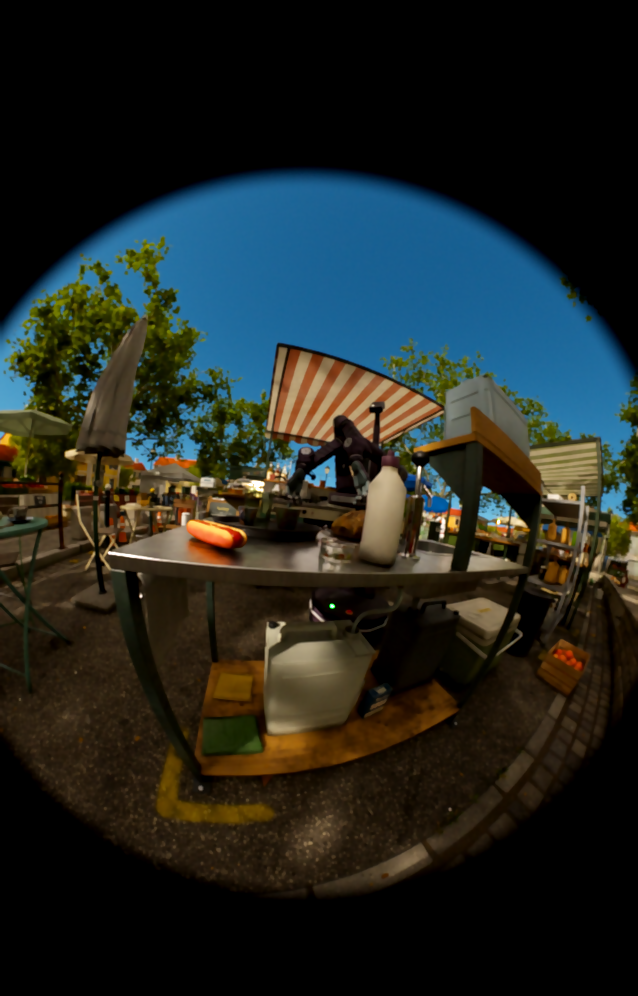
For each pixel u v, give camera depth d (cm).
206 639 104.8
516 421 33.7
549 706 36.8
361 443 77.0
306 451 84.2
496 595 217.3
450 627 67.3
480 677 50.1
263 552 29.8
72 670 44.3
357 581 25.4
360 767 40.7
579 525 72.5
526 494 44.6
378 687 58.6
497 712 50.0
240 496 176.4
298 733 49.1
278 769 34.7
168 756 33.4
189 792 23.9
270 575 22.6
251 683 69.0
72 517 174.7
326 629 52.1
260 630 125.9
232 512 272.1
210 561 21.9
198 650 93.6
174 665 77.3
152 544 24.2
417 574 27.9
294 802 27.8
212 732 42.2
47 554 114.2
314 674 44.1
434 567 32.5
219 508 271.8
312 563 27.2
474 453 28.1
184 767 31.8
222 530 26.5
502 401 31.1
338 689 47.4
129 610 19.1
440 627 65.0
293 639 51.4
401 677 65.7
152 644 32.5
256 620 137.4
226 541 25.6
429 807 20.1
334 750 42.7
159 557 19.8
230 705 56.5
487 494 888.5
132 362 81.7
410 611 69.8
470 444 28.8
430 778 30.9
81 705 33.1
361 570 26.5
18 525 31.6
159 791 20.3
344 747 43.8
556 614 83.6
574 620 109.0
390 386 148.0
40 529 43.7
